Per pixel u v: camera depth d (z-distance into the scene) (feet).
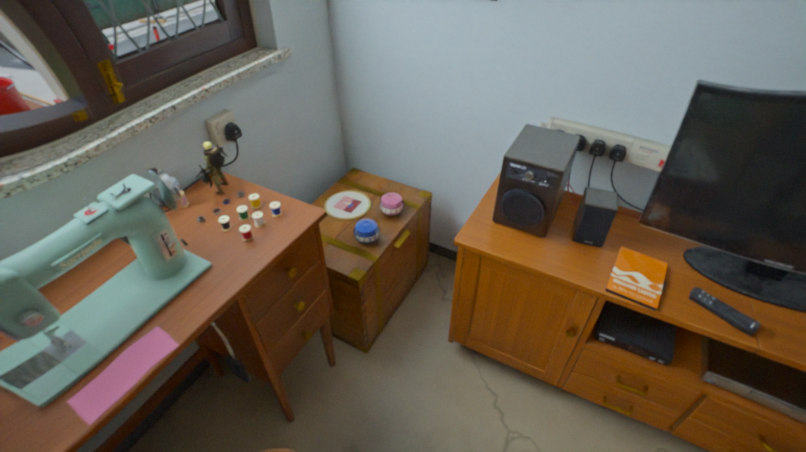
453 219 6.324
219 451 4.584
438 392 5.152
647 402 4.293
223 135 4.327
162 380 4.744
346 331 5.451
